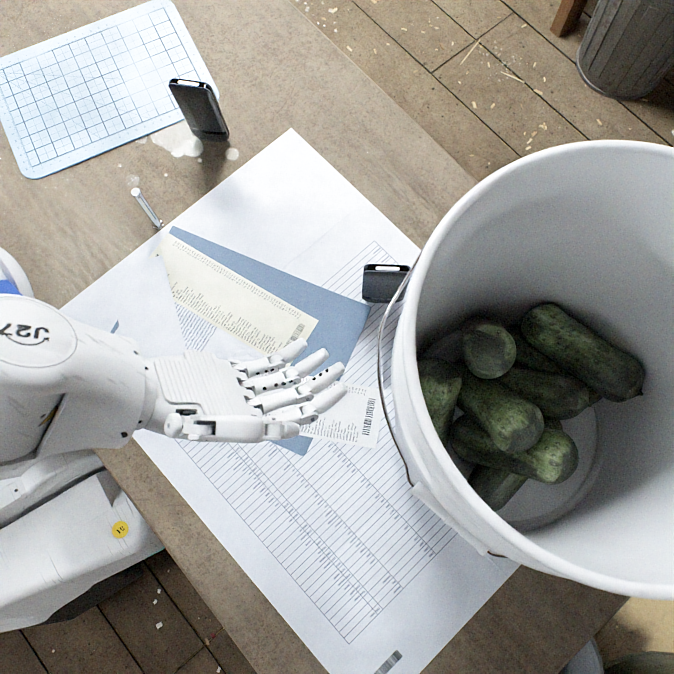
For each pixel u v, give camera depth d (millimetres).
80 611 1296
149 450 721
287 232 801
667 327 564
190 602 1377
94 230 803
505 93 1760
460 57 1796
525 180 431
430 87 1767
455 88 1766
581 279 602
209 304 771
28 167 826
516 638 663
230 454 719
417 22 1833
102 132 841
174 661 1342
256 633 665
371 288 700
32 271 787
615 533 534
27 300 368
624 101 1751
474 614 670
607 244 533
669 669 1209
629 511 568
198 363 467
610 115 1737
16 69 871
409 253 792
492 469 661
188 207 812
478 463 653
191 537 694
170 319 765
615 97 1745
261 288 777
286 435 436
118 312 768
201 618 1368
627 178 445
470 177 824
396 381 461
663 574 372
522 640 663
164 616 1368
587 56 1712
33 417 357
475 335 584
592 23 1658
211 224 804
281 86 866
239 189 819
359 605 672
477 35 1819
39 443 394
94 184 822
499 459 624
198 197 816
